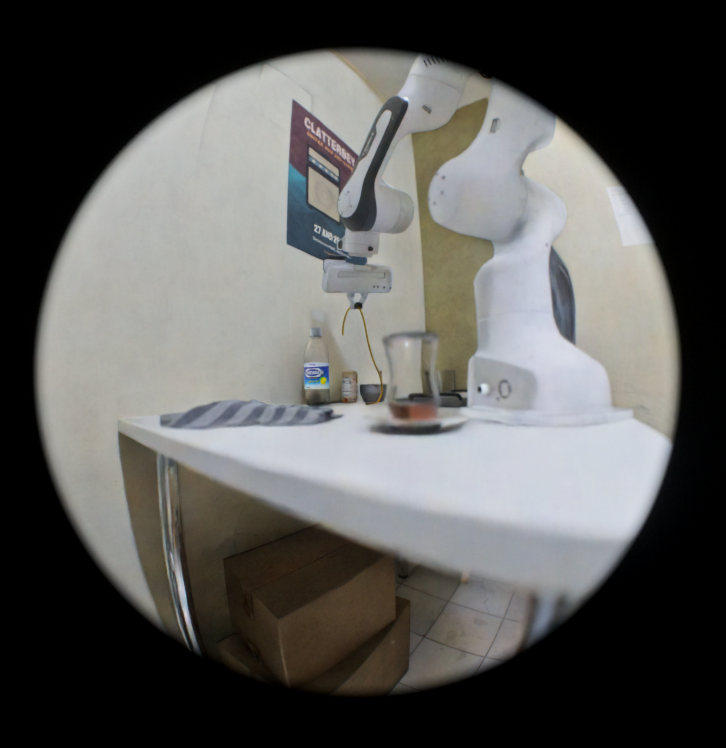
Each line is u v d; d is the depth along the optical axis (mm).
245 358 707
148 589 477
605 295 1072
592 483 107
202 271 628
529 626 124
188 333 599
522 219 396
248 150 730
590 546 70
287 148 846
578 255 1135
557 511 86
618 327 1041
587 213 1101
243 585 487
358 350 1084
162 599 494
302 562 563
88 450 436
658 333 938
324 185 979
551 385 289
